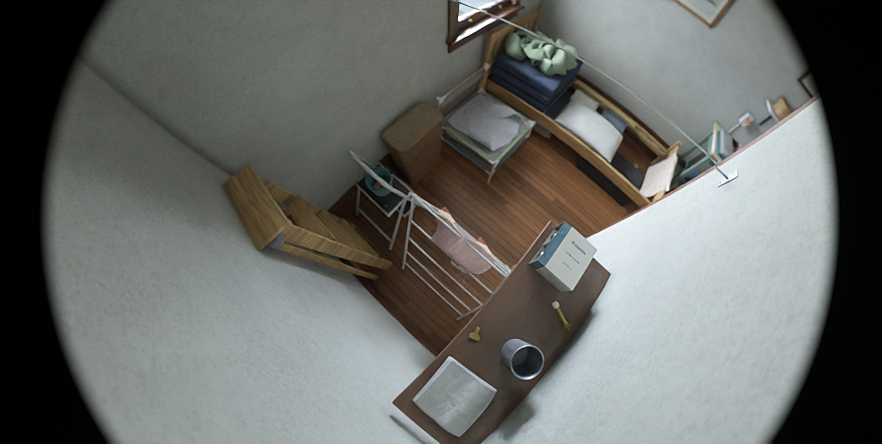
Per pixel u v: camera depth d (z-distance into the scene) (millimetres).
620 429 222
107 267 156
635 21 1365
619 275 547
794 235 126
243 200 728
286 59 782
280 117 953
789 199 148
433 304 1788
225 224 582
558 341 543
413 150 1626
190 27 413
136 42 297
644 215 617
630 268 518
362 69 1134
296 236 818
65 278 87
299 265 896
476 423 483
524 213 2003
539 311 570
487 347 547
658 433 168
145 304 192
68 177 126
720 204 308
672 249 397
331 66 979
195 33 439
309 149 1235
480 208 2024
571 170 2132
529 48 1696
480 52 1833
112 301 142
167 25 348
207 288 344
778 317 112
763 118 936
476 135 1836
